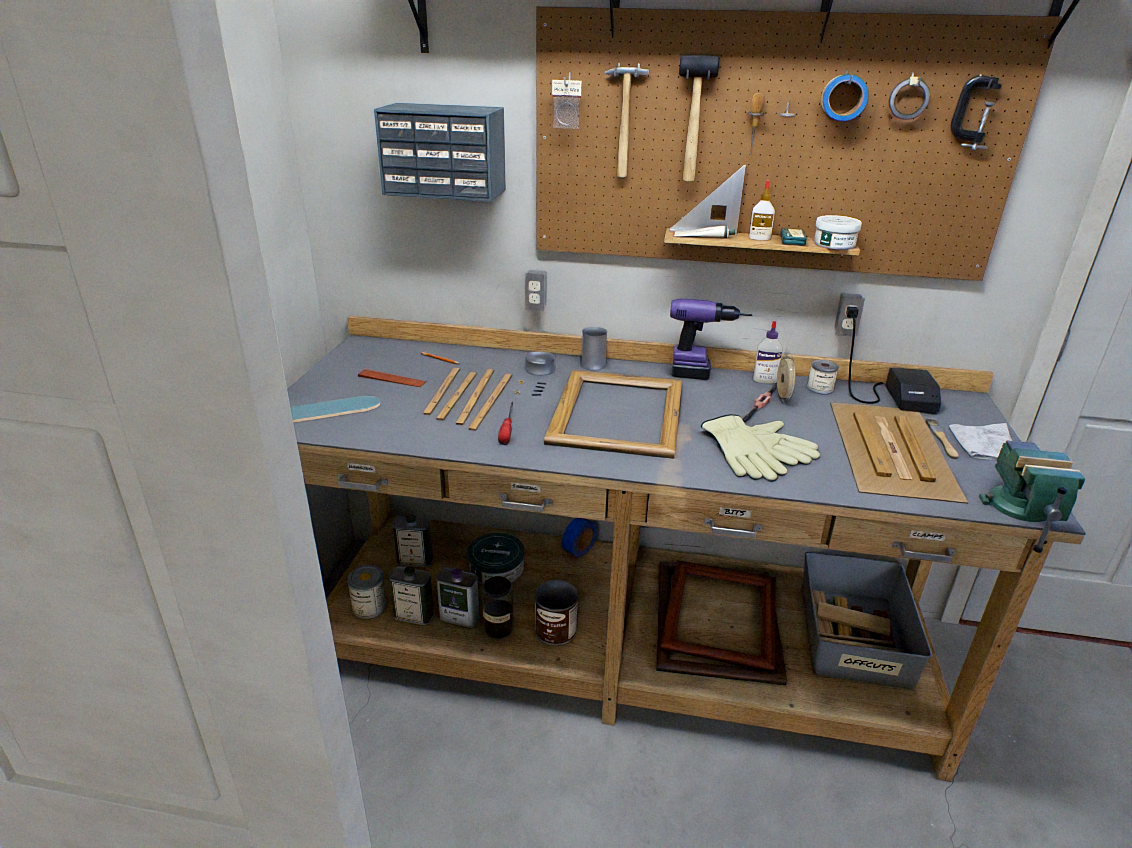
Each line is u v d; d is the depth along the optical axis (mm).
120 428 548
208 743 723
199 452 531
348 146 2139
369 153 2138
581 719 2162
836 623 2269
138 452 541
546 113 1974
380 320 2354
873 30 1752
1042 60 1720
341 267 2327
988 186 1865
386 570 2465
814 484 1680
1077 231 1895
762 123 1891
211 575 590
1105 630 2450
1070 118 1784
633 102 1923
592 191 2050
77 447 556
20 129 448
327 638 653
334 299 2386
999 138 1810
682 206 2025
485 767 2020
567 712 2183
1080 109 1772
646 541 2620
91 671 690
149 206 444
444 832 1858
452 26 1937
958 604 2490
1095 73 1733
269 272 2105
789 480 1693
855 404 2024
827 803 1945
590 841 1845
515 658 2140
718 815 1910
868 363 2130
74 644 674
